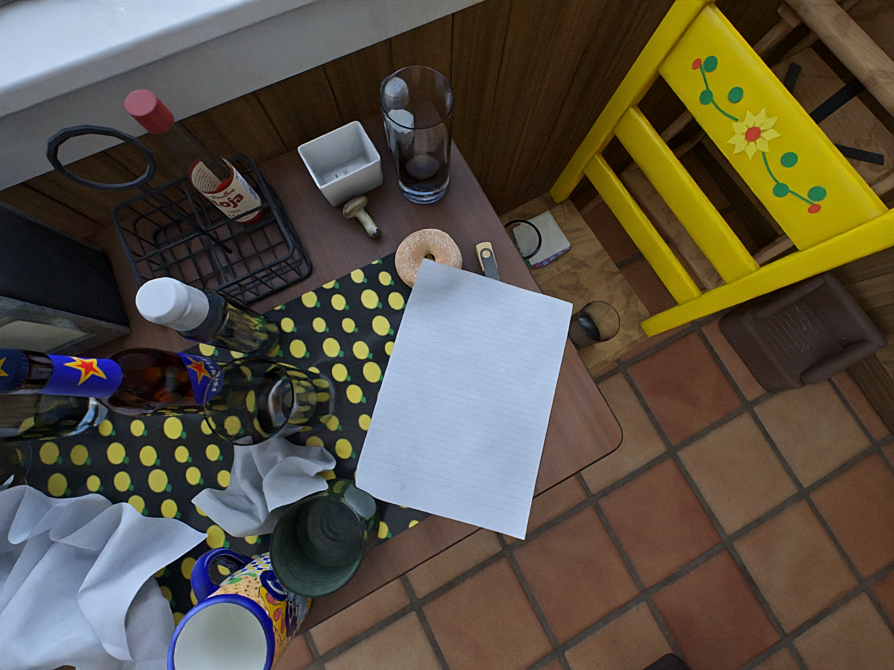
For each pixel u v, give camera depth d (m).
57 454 0.406
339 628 1.044
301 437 0.418
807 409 1.209
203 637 0.332
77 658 0.321
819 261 0.454
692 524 1.130
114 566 0.349
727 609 1.089
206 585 0.311
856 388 1.228
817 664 1.071
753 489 1.156
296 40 0.403
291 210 0.470
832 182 0.416
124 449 0.409
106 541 0.373
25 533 0.328
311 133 0.535
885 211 0.396
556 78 0.687
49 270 0.359
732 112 0.465
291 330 0.441
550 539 1.109
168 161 0.469
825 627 1.090
